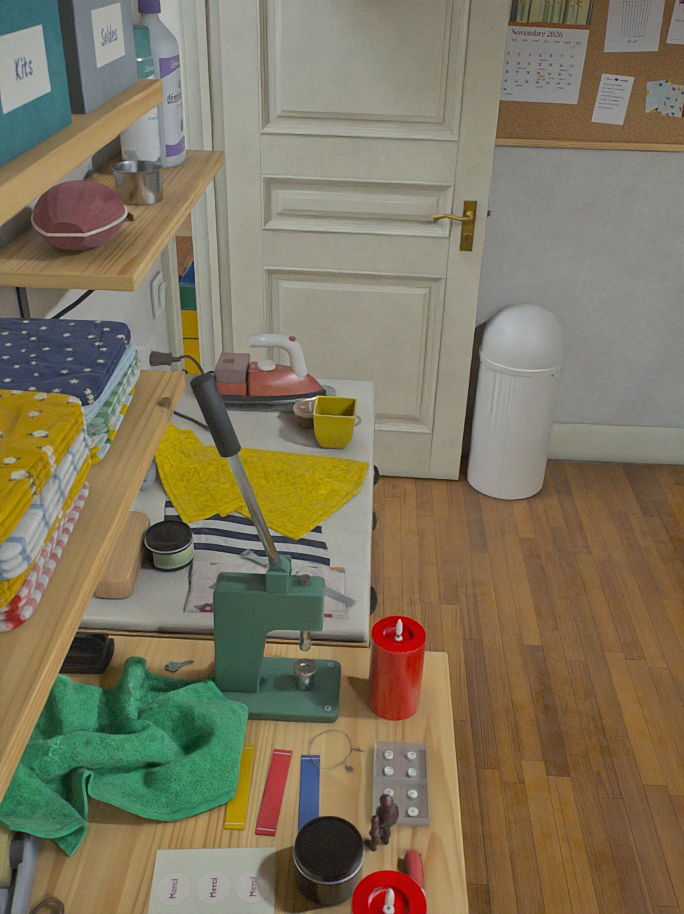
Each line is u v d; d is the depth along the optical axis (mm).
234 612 1166
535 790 2213
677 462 3586
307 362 3226
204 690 1225
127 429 977
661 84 2859
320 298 3095
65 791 1107
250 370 1990
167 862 1032
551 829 2118
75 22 717
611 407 3490
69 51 728
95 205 1150
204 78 2782
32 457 725
